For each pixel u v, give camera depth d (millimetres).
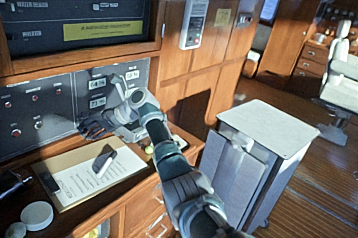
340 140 3091
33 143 793
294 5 3786
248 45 2166
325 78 2839
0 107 660
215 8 1487
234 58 2056
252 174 1152
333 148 2966
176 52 1379
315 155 2767
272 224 1856
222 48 1800
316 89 4005
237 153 1163
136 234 965
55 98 783
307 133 1337
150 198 915
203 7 1330
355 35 3828
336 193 2274
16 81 618
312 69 3941
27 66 624
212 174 1354
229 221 1356
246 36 2043
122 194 730
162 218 1119
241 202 1252
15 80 615
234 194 1273
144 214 938
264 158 1197
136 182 801
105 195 738
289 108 3762
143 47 924
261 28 4570
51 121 810
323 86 2881
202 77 1761
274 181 1253
